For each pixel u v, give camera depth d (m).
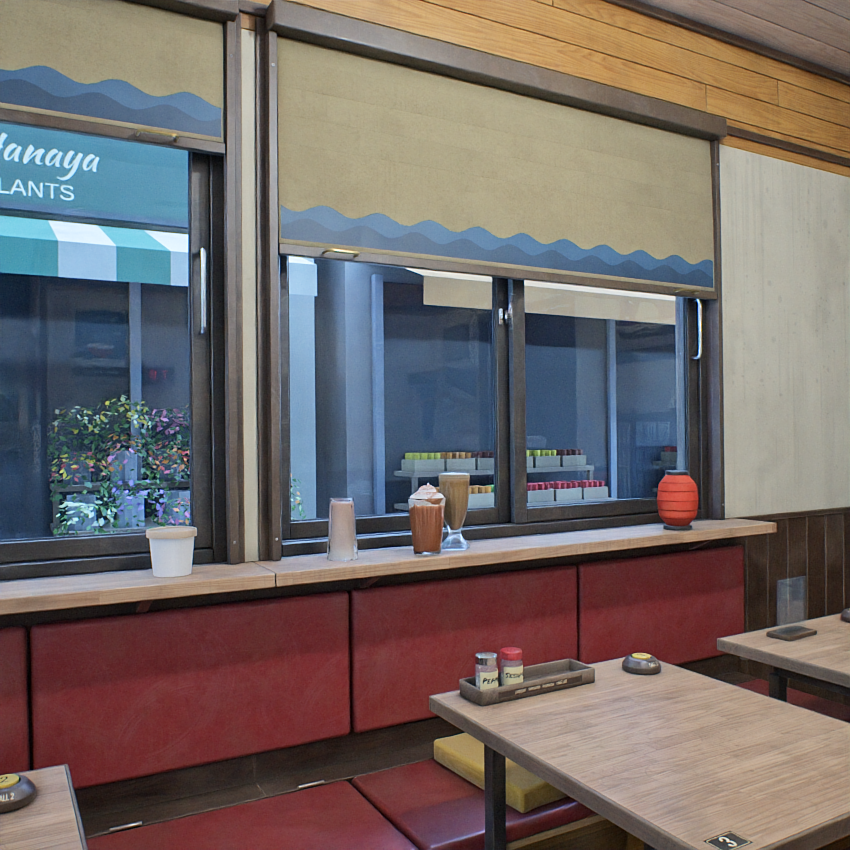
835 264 2.809
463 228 2.022
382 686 1.863
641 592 2.262
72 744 1.536
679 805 1.048
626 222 2.292
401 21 1.966
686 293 2.395
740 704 1.433
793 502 2.684
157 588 1.508
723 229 2.526
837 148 2.823
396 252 1.928
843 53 2.664
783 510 2.658
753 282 2.593
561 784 1.155
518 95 2.117
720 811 1.029
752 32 2.524
